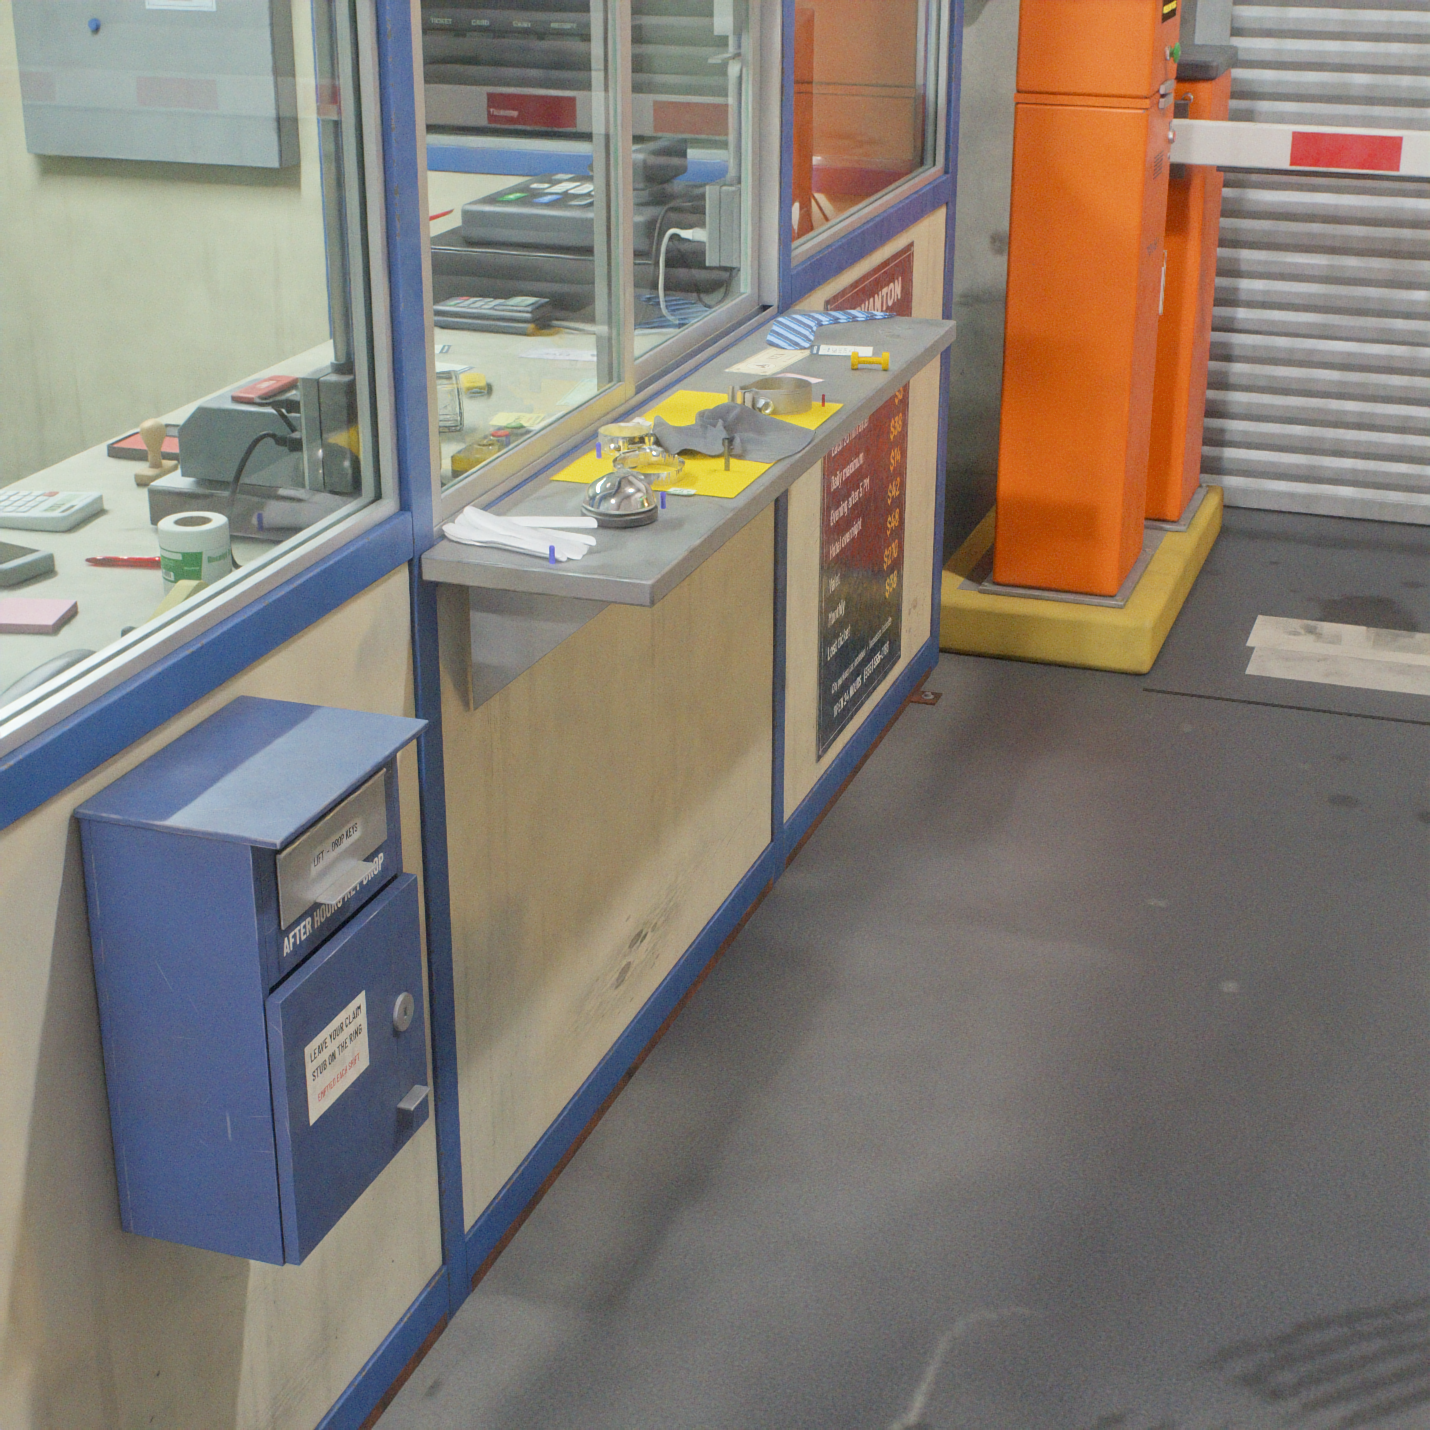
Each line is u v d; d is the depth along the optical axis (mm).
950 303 4583
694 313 3790
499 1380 2718
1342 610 5186
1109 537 4810
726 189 3509
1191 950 3704
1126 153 4531
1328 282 5655
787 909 3835
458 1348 2773
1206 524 5415
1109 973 3634
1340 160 4863
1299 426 5789
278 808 1929
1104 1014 3515
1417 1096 3299
